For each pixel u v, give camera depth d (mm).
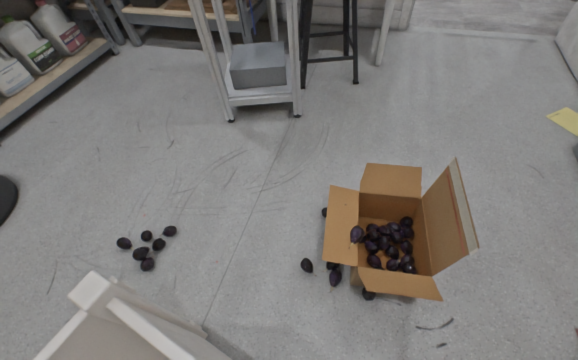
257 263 959
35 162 1323
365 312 846
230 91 1337
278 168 1218
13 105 1450
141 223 1083
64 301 915
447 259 686
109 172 1258
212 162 1261
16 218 1130
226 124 1418
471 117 1352
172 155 1302
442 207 754
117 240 995
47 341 844
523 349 768
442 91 1489
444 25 1942
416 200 909
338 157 1239
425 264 803
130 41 2050
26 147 1392
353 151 1257
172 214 1101
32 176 1268
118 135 1411
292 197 1120
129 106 1557
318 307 862
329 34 1642
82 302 414
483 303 844
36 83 1571
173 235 1028
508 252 936
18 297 931
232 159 1266
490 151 1213
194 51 1905
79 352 445
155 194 1167
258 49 1370
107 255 1008
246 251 989
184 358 388
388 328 817
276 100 1326
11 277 976
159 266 972
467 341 786
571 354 755
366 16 1927
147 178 1224
